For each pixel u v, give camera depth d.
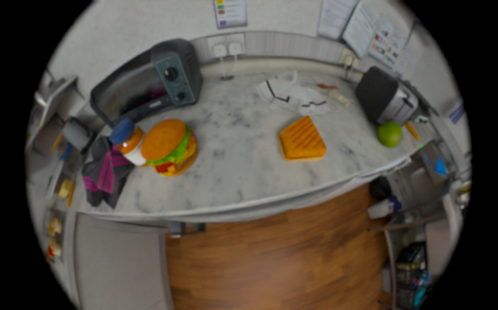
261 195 0.189
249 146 0.242
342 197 0.995
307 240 0.838
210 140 0.257
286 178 0.202
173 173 0.196
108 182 0.188
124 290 0.234
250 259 0.796
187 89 0.281
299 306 0.531
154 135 0.159
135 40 0.202
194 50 0.305
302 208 0.986
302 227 0.900
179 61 0.207
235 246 0.856
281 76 0.350
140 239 0.554
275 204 0.231
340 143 0.238
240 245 0.859
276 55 0.382
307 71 0.483
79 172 0.243
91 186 0.172
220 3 0.193
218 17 0.241
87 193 0.173
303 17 0.248
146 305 0.290
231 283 0.690
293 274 0.701
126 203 0.183
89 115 0.304
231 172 0.213
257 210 0.228
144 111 0.295
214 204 0.185
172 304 0.520
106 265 0.227
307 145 0.200
